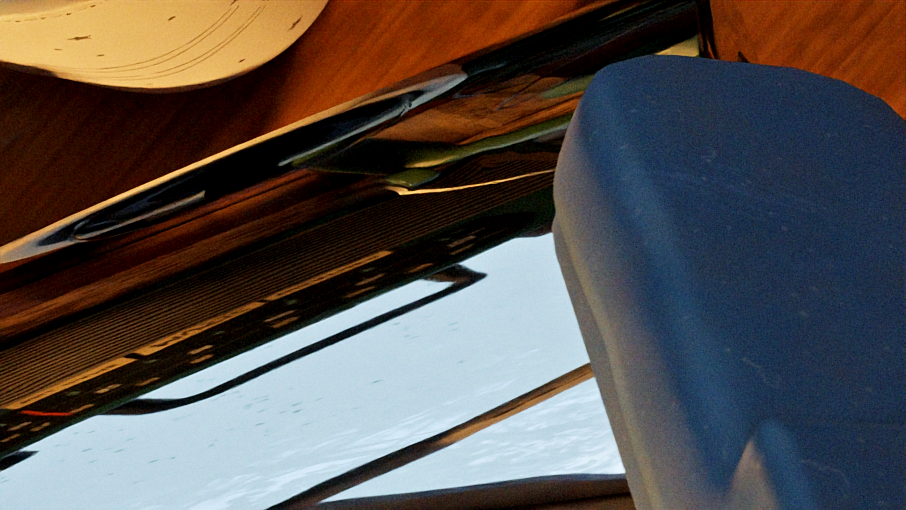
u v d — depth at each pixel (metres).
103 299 0.163
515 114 0.156
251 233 0.160
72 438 0.155
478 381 0.142
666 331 0.106
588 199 0.119
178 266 0.162
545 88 0.157
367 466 0.143
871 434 0.092
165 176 0.183
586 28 0.164
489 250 0.146
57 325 0.164
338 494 0.144
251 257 0.158
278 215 0.160
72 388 0.158
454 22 0.438
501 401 0.141
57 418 0.157
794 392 0.100
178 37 0.341
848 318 0.107
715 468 0.097
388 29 0.438
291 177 0.164
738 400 0.099
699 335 0.104
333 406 0.146
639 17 0.160
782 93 0.127
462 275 0.146
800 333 0.105
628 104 0.122
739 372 0.101
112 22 0.310
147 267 0.164
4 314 0.169
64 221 0.183
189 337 0.155
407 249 0.150
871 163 0.122
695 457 0.099
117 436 0.153
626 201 0.115
